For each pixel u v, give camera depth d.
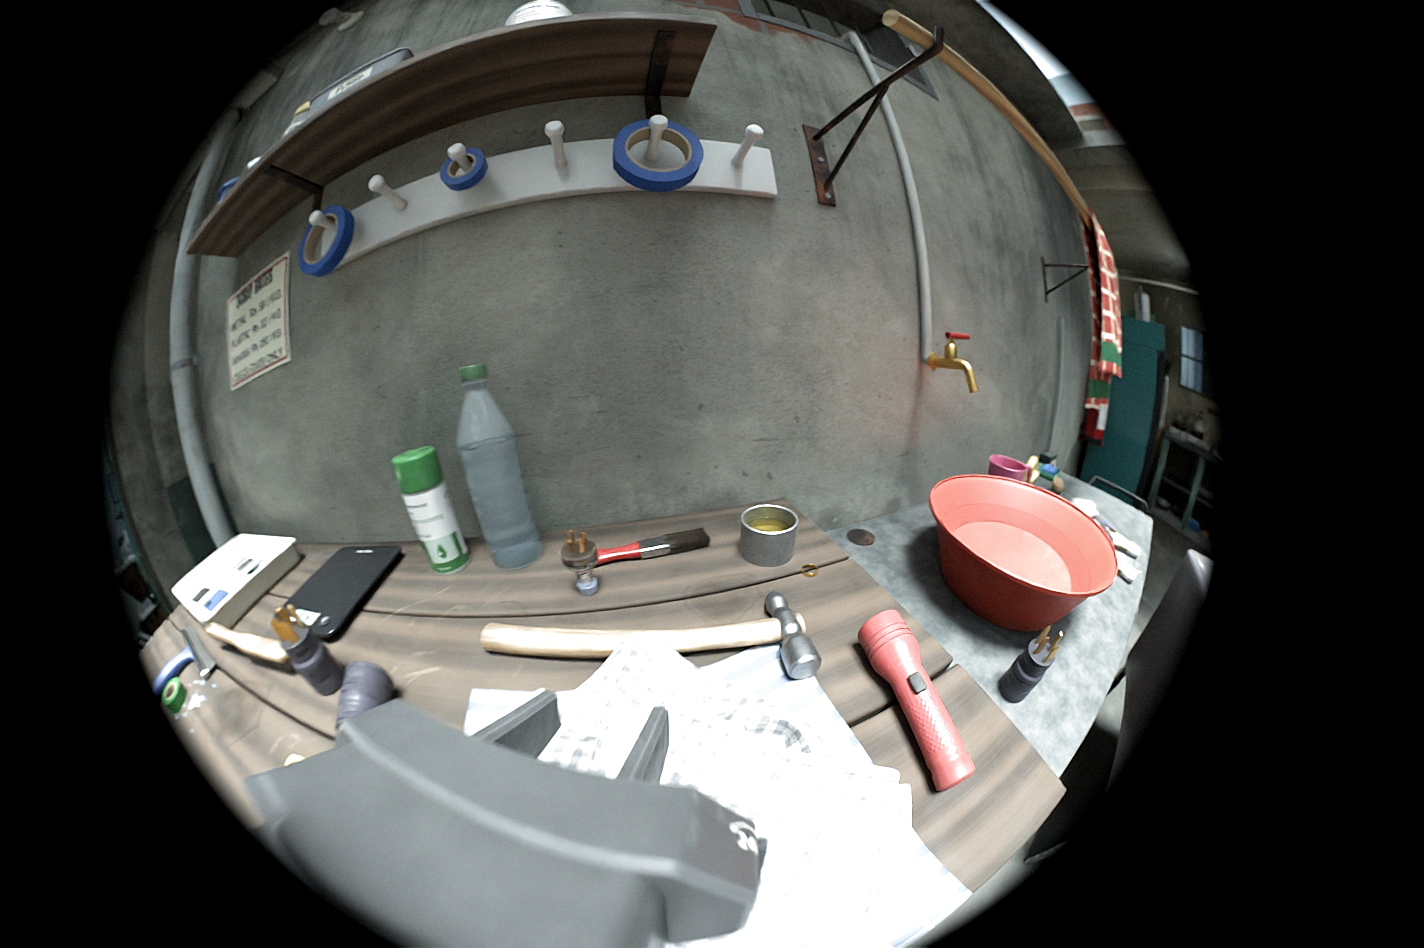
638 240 0.383
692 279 0.410
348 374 0.361
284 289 0.269
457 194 0.300
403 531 0.457
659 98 0.298
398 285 0.339
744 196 0.376
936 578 0.392
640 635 0.259
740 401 0.477
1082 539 0.227
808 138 0.341
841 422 0.516
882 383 0.505
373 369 0.369
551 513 0.488
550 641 0.252
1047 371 0.606
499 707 0.198
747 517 0.409
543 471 0.465
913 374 0.510
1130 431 0.472
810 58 0.267
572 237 0.368
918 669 0.162
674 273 0.405
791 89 0.303
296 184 0.168
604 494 0.491
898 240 0.421
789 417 0.497
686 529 0.469
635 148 0.319
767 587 0.333
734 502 0.530
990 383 0.558
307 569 0.337
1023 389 0.596
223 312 0.215
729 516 0.494
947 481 0.469
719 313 0.431
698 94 0.303
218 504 0.301
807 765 0.127
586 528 0.491
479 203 0.312
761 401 0.482
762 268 0.417
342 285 0.312
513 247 0.358
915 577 0.410
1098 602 0.164
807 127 0.332
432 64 0.121
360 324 0.342
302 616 0.220
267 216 0.175
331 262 0.245
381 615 0.281
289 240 0.241
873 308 0.458
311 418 0.363
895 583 0.410
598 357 0.427
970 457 0.616
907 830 0.065
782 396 0.484
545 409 0.438
